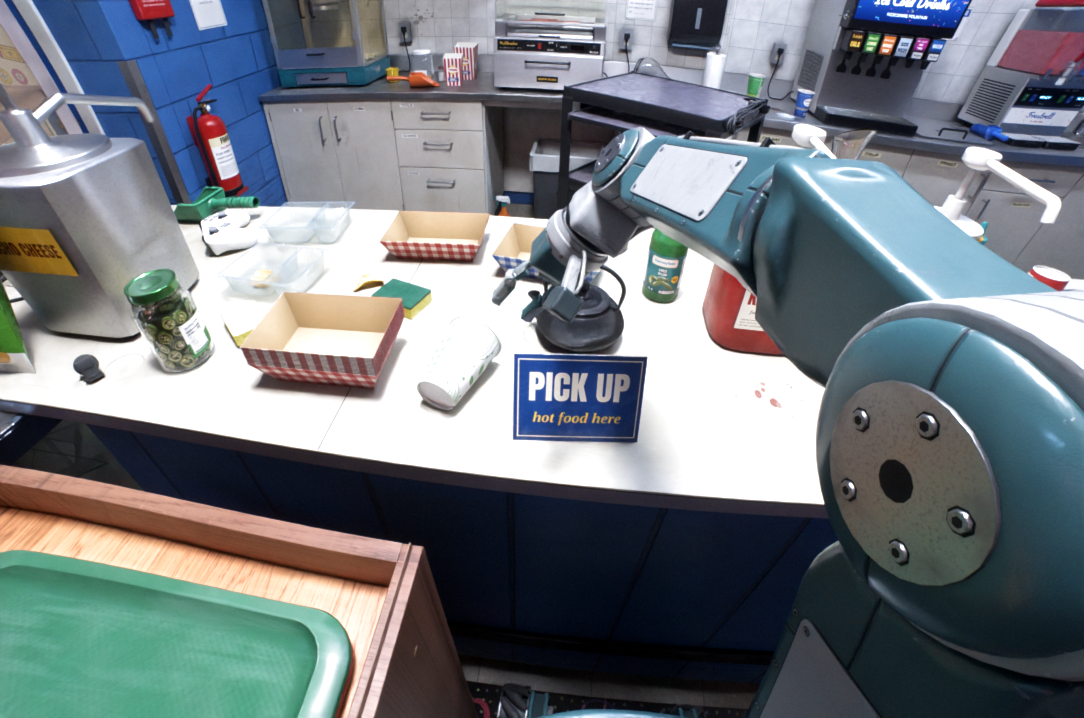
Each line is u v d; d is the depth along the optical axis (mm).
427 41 2795
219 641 380
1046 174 2221
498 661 1248
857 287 157
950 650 121
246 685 356
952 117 2608
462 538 743
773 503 527
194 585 401
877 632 146
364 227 1009
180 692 349
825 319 175
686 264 915
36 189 545
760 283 209
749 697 1165
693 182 286
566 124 1942
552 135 3089
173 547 452
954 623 107
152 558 442
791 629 196
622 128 1753
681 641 945
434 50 2826
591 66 2318
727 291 680
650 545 691
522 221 1034
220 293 820
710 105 1741
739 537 654
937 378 109
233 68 2288
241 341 702
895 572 122
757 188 210
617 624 910
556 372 559
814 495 528
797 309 191
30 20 1630
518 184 3338
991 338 100
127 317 692
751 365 700
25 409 623
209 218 961
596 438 589
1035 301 110
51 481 437
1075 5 1985
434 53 2838
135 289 591
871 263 149
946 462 106
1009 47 2275
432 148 2639
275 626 387
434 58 2847
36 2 1602
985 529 96
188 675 358
